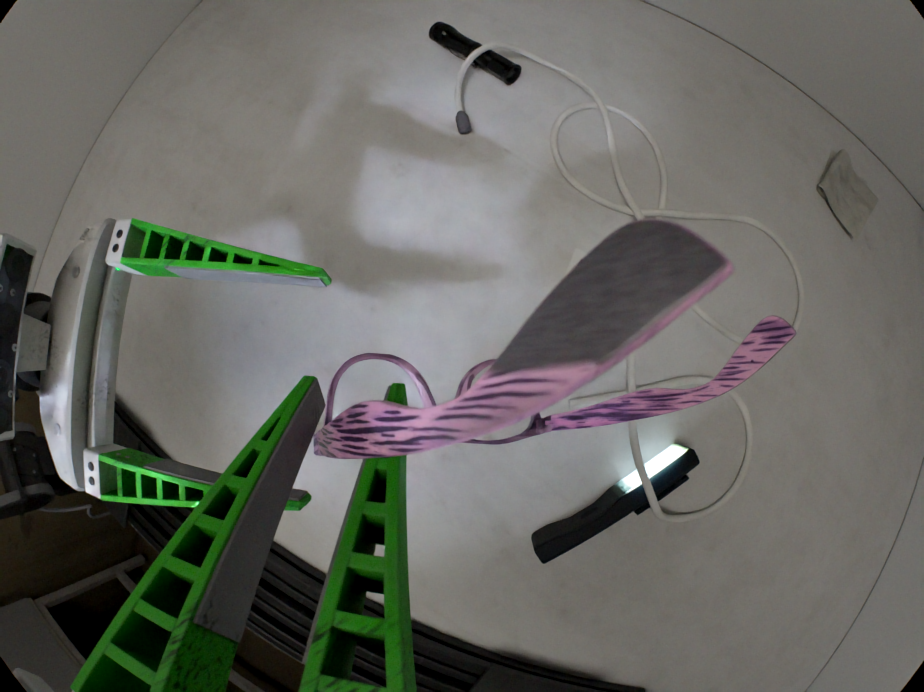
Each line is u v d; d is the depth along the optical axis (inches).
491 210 13.04
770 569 10.63
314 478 12.61
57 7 6.91
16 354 3.29
